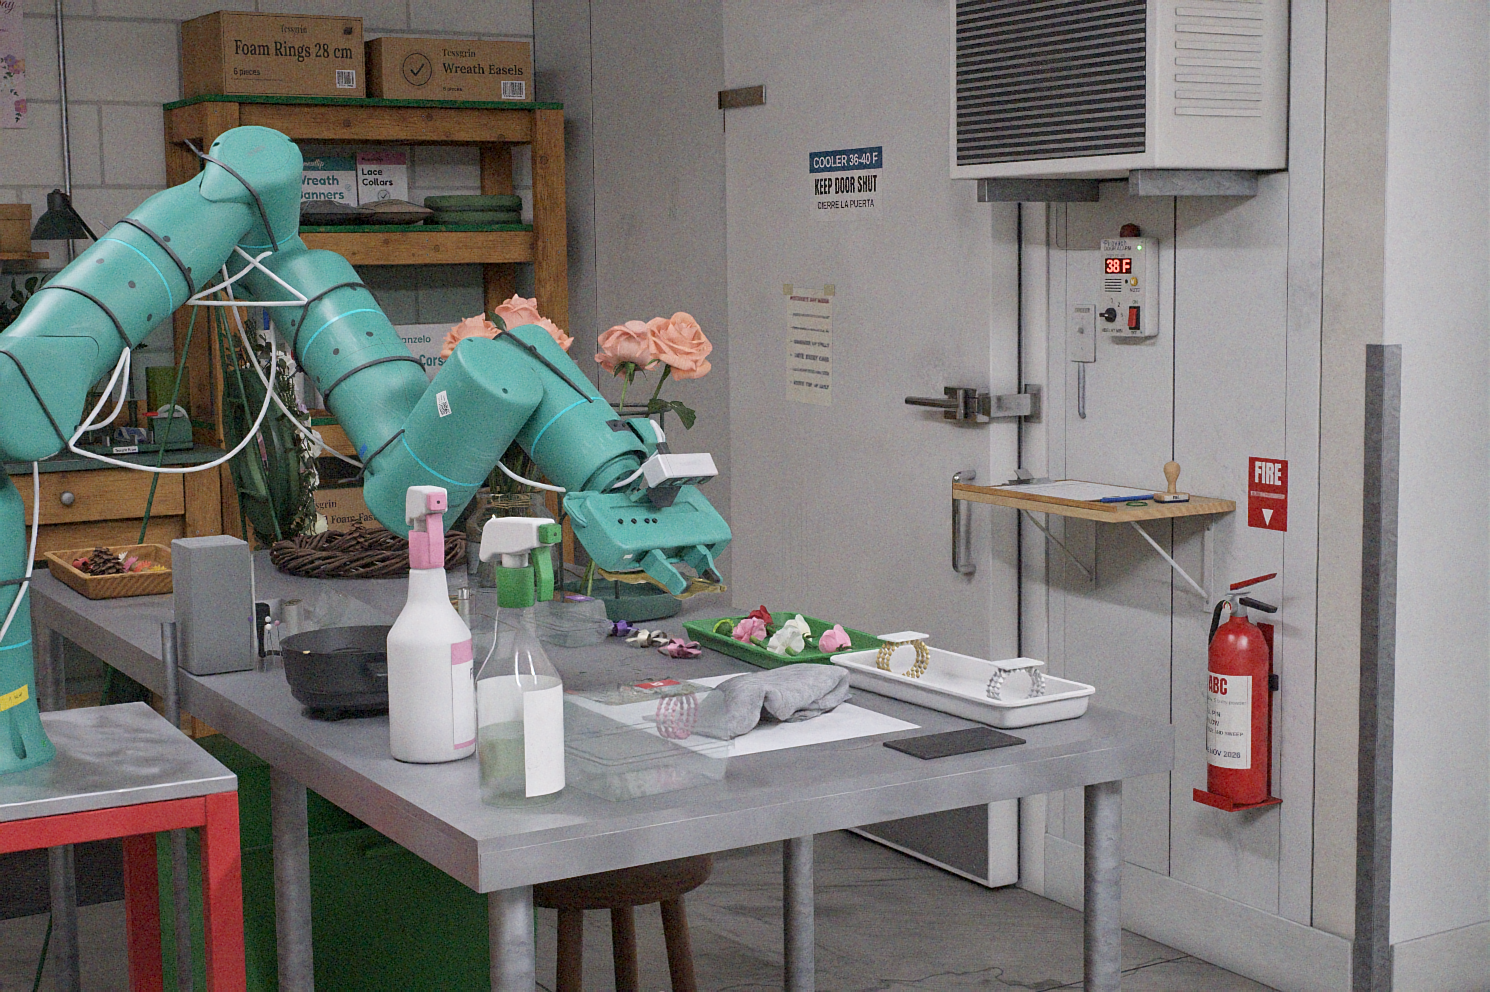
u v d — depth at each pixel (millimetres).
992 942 4235
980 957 4147
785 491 5146
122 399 2122
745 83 5172
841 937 4280
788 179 5034
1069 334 4340
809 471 5046
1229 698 3845
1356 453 3694
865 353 4806
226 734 2321
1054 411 4398
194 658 2429
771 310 5143
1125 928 4300
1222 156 3715
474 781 1926
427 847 1830
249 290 2380
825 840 4986
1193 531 4064
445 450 2116
